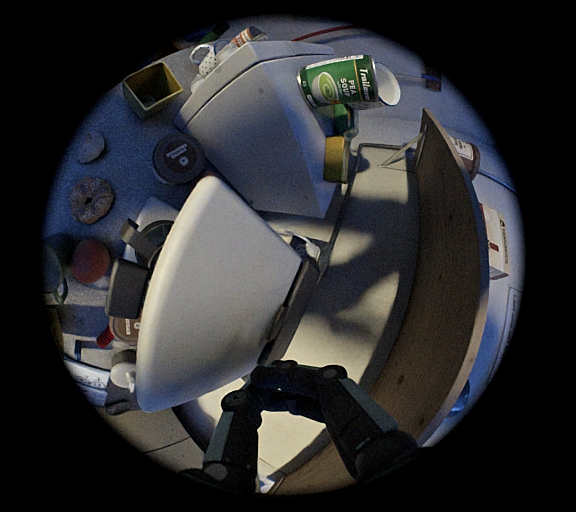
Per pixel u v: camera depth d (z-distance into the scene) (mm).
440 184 167
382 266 301
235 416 53
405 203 321
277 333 160
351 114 199
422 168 264
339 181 261
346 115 202
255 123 153
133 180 168
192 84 116
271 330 149
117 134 98
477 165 111
